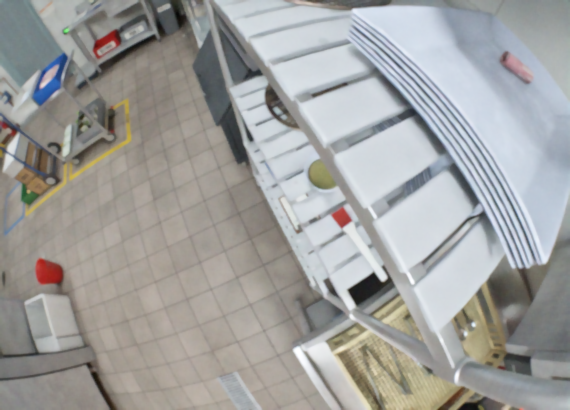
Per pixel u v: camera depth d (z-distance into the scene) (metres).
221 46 0.559
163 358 1.099
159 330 1.188
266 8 0.293
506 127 0.163
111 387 0.899
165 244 1.443
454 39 0.219
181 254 1.420
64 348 0.790
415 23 0.192
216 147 1.754
